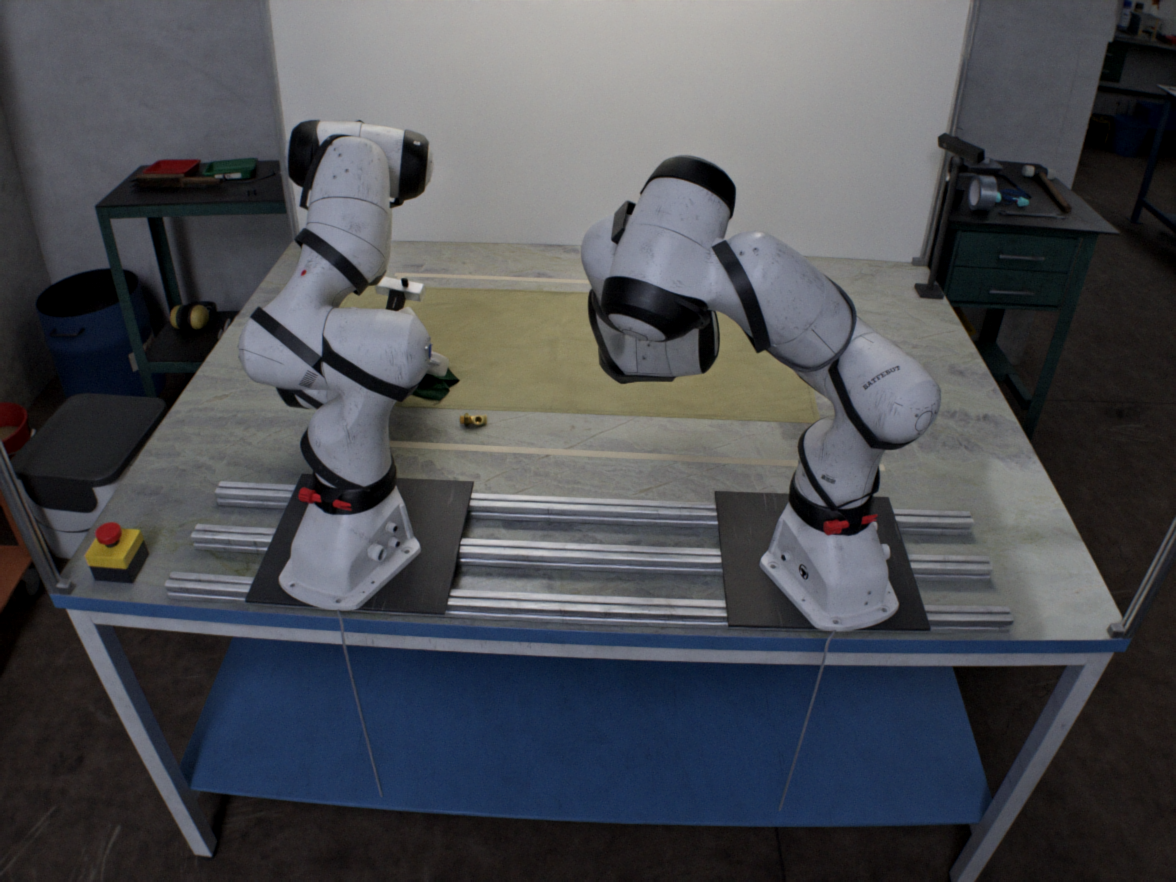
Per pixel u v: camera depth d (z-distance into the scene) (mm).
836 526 1233
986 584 1377
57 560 2506
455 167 2225
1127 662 2291
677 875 1824
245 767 1740
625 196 2258
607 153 2193
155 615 1313
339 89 2111
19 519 1214
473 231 2326
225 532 1394
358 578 1279
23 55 2736
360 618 1295
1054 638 1284
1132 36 5664
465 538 1440
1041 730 1460
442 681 1943
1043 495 1559
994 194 2546
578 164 2212
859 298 2150
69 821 1837
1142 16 5547
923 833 1899
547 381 1813
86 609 1315
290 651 1992
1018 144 3001
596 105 2123
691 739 1838
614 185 2242
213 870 1780
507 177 2237
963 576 1375
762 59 2042
